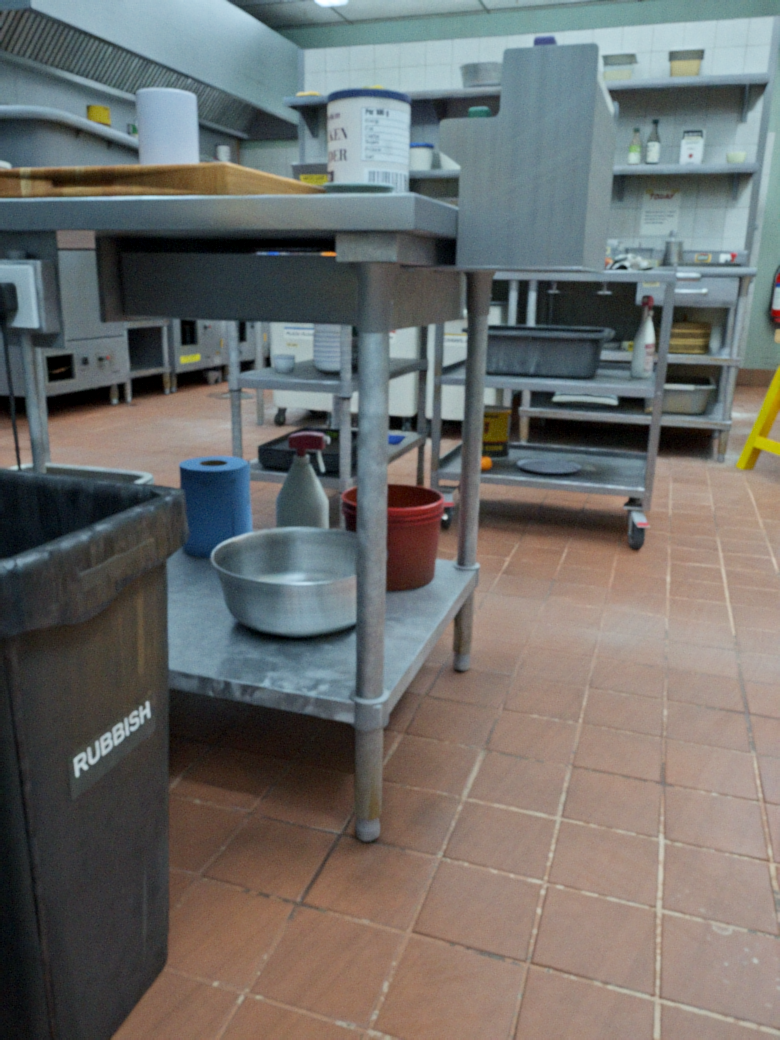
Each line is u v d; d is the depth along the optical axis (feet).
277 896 3.786
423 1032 3.113
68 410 16.956
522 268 3.648
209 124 23.530
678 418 13.174
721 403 14.924
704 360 12.790
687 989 3.323
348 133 4.004
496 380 8.802
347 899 3.769
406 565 5.255
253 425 15.648
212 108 23.246
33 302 3.762
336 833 4.224
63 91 18.501
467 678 5.883
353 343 9.045
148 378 22.378
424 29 23.328
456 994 3.282
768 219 21.864
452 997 3.268
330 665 4.281
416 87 15.423
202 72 17.962
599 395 13.859
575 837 4.218
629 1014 3.203
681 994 3.299
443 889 3.840
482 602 7.286
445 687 5.747
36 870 2.537
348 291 3.977
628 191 14.745
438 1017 3.178
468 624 5.856
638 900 3.795
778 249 21.969
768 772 4.811
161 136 3.571
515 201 3.586
